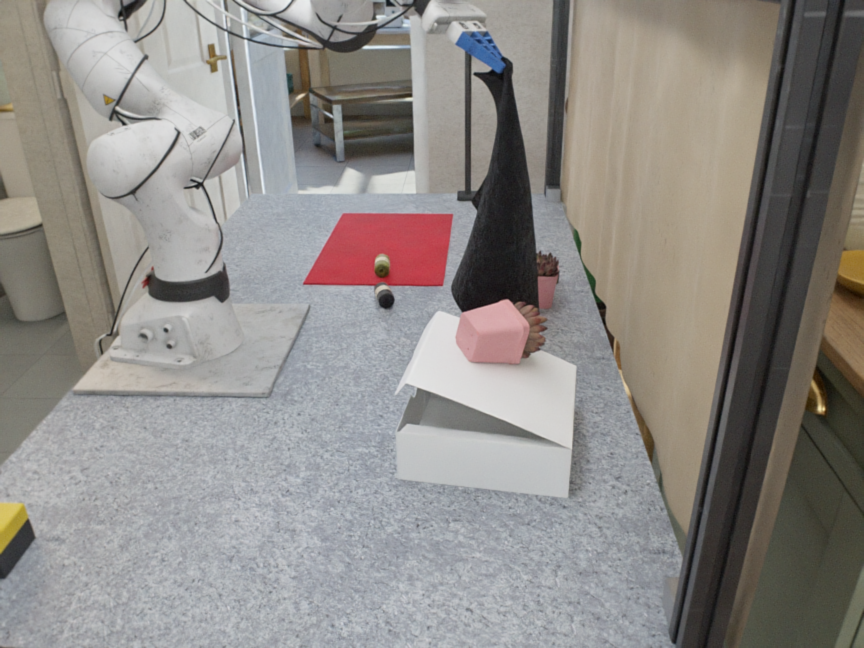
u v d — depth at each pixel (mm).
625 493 916
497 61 1025
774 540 1003
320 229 1814
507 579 792
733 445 572
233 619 745
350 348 1263
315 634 728
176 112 1104
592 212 1509
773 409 556
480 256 1088
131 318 1197
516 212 1068
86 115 2130
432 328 1004
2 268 2804
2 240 2705
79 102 2096
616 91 1248
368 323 1348
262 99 3623
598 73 1424
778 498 598
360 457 988
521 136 1052
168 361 1188
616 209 1267
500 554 825
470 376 930
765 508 625
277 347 1247
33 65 2051
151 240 1132
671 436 892
